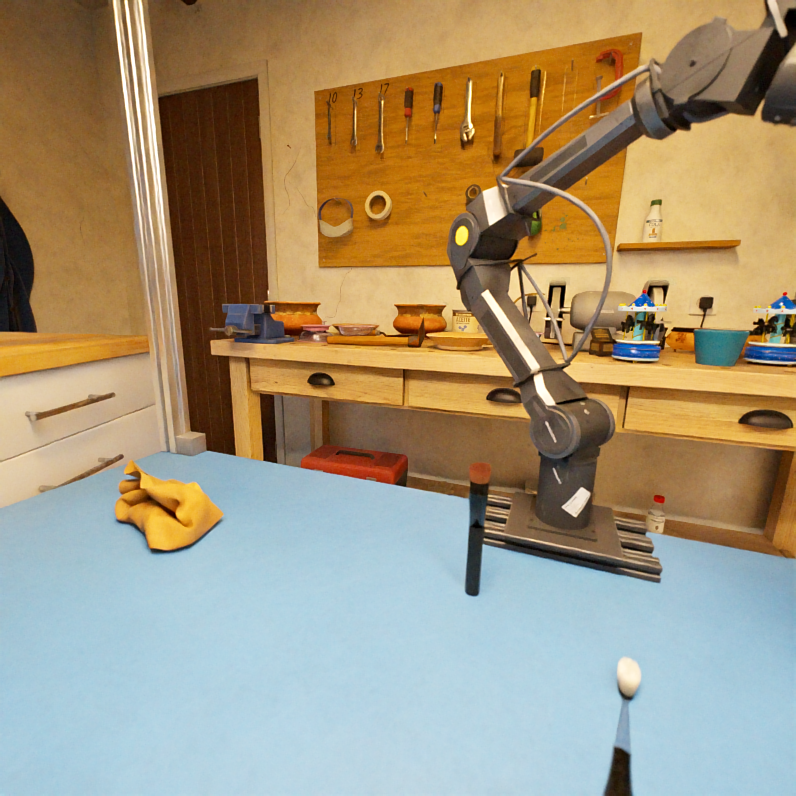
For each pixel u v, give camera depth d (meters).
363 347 1.299
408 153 1.695
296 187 1.915
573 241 1.552
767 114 0.317
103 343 0.993
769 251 1.377
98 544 0.499
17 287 1.806
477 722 0.294
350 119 1.749
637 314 1.049
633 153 1.450
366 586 0.433
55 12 1.976
